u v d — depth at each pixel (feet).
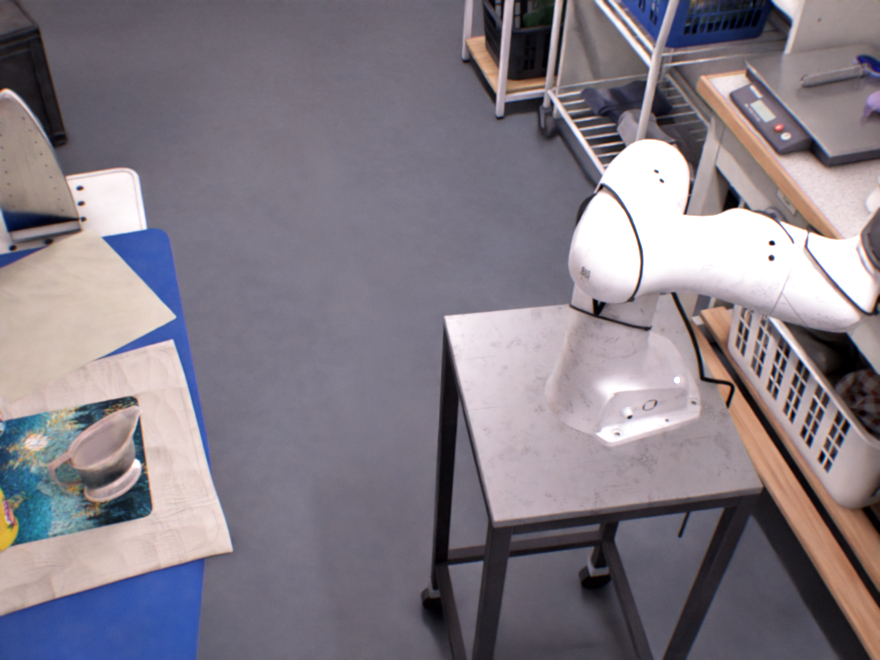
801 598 7.504
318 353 9.037
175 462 4.616
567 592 7.495
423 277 9.737
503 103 11.393
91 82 11.858
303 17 12.972
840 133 6.280
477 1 13.369
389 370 8.925
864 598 6.722
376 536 7.777
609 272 3.891
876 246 3.807
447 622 6.570
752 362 8.136
